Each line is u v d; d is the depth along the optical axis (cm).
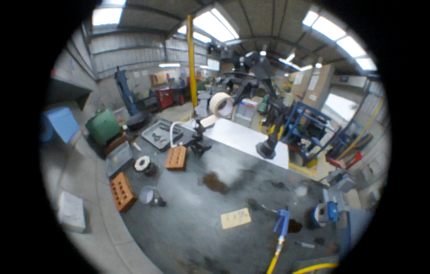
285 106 32.6
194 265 9.6
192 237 18.3
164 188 32.3
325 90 60.0
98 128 27.3
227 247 15.7
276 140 50.9
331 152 125.0
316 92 79.4
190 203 28.7
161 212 23.8
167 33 164.7
